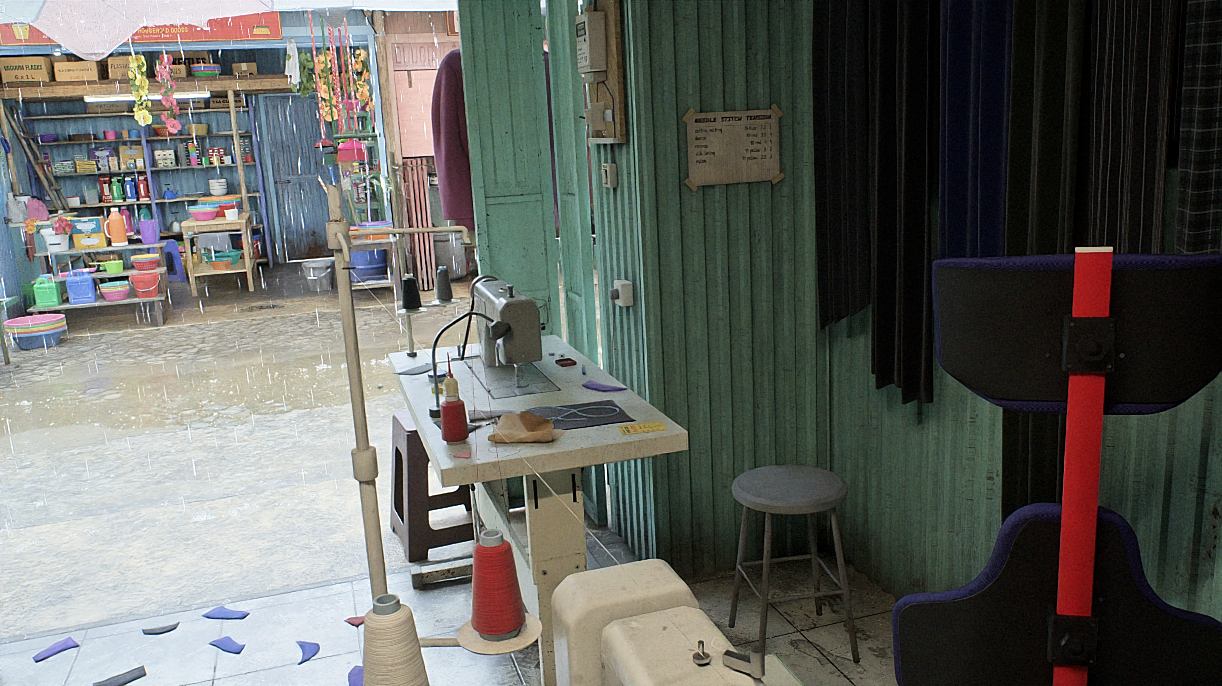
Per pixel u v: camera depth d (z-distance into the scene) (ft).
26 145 33.065
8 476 15.063
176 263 35.210
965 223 7.446
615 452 7.092
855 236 8.887
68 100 35.902
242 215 33.920
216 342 24.618
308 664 9.091
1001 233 7.057
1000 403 4.530
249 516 12.790
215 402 18.897
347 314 3.134
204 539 12.116
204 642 9.596
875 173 8.392
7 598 10.779
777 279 10.047
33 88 32.345
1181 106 5.430
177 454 15.688
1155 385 4.334
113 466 15.283
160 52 36.776
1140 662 4.642
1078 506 4.343
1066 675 4.529
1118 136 5.921
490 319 8.259
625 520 11.262
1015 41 6.573
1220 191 5.383
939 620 4.950
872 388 9.646
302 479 14.246
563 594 3.100
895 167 8.230
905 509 9.395
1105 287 4.112
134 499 13.759
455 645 3.380
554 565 7.536
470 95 11.288
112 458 15.671
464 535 11.369
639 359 10.114
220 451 15.728
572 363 9.434
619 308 10.486
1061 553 4.409
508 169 11.654
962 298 4.552
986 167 7.031
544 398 8.348
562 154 11.587
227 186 38.390
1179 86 5.671
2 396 20.259
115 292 26.463
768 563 8.402
